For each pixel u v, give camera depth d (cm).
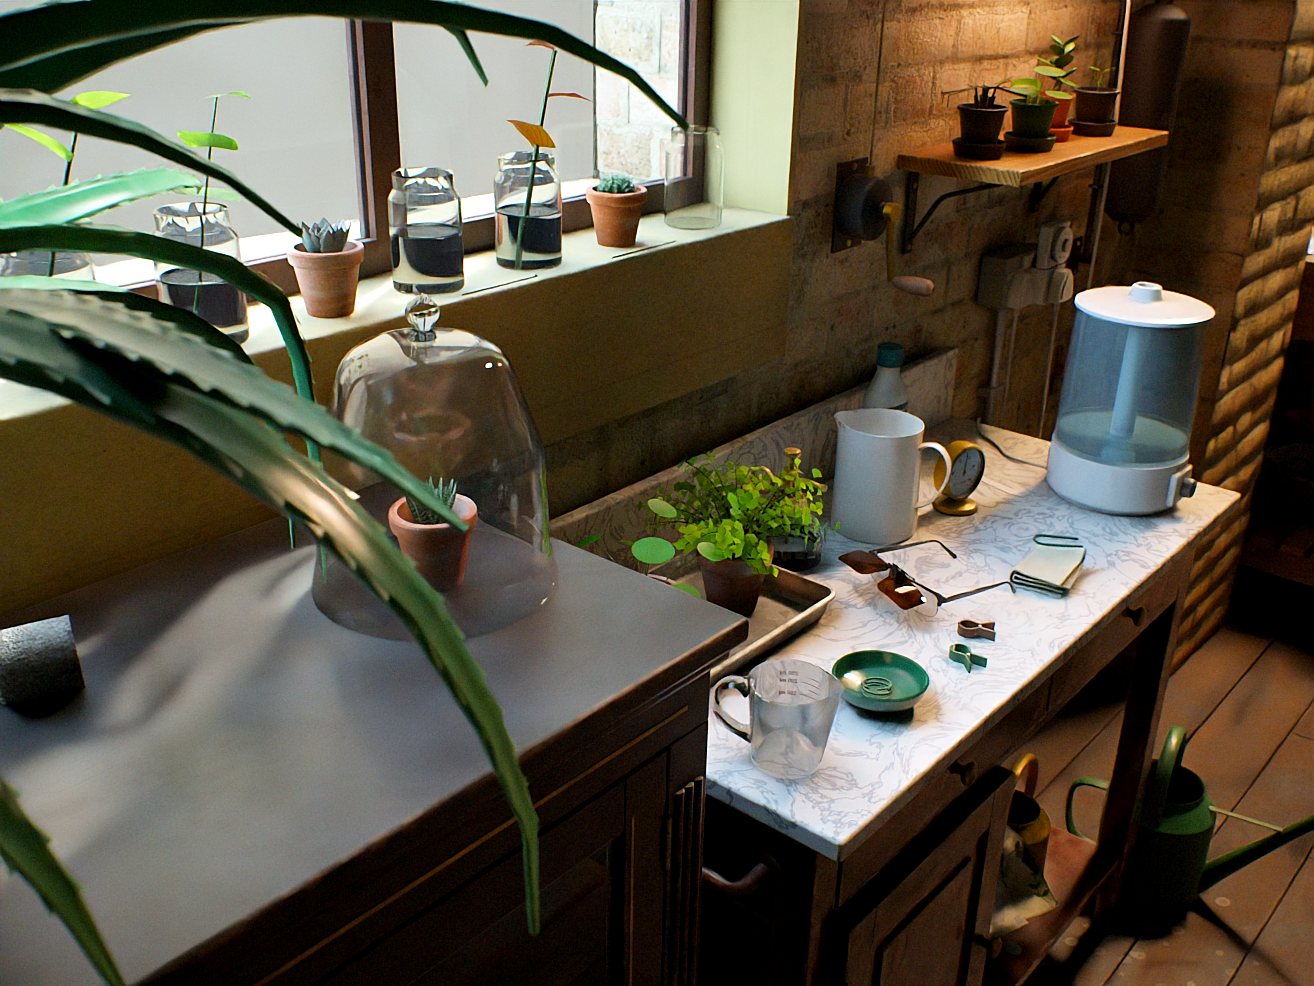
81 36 54.4
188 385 47.8
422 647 50.6
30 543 101.1
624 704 92.2
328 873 74.4
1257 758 266.1
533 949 108.5
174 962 67.8
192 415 48.8
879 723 132.0
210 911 71.2
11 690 86.5
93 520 104.8
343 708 89.4
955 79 191.1
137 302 77.7
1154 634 195.8
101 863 74.5
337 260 118.5
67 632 88.1
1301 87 245.9
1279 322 280.3
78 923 41.6
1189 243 254.3
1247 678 294.4
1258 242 252.2
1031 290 213.7
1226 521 293.2
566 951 108.4
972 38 191.5
